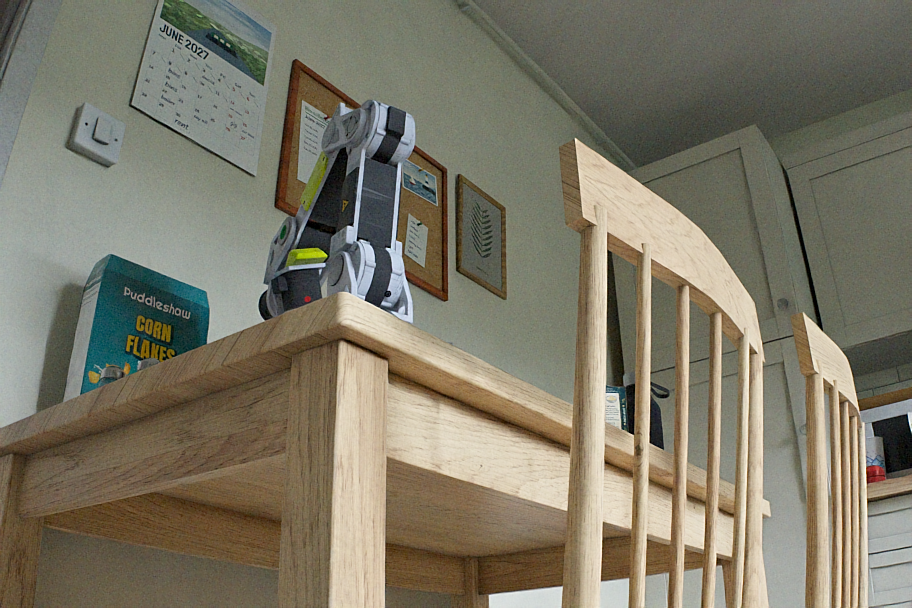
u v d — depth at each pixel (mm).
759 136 2742
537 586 1628
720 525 1337
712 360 821
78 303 1228
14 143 1197
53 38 1302
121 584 1153
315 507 624
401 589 1650
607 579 1545
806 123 3277
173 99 1493
